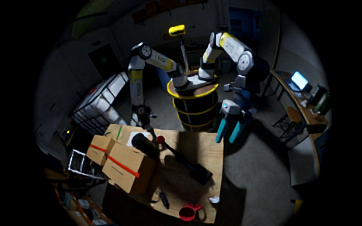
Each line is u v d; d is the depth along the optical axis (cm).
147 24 194.5
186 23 185.4
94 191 108.2
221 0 105.1
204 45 228.6
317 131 42.1
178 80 81.6
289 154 76.8
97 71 205.8
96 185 117.9
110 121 109.8
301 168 44.9
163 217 80.6
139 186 41.6
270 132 118.8
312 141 37.0
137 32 216.8
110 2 39.7
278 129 115.6
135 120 157.3
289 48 75.1
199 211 35.0
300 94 62.4
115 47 245.4
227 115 23.8
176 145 65.8
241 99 21.9
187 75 105.7
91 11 33.0
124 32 213.0
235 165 108.6
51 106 83.3
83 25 47.0
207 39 214.1
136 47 38.5
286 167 74.1
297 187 44.4
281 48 98.6
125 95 132.7
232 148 125.5
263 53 163.6
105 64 235.0
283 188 58.1
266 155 100.2
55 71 76.4
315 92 36.4
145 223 74.1
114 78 109.4
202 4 129.3
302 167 43.7
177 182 49.1
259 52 182.3
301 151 53.5
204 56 64.4
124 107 127.6
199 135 66.8
